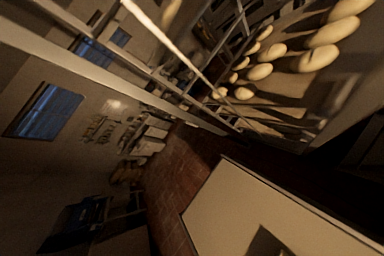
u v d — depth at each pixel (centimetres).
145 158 280.7
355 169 43.8
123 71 219.5
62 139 207.1
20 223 136.4
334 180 69.9
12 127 171.3
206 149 162.4
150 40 224.8
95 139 238.1
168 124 264.1
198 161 161.2
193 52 290.4
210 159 147.7
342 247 21.6
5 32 18.2
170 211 149.4
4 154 173.6
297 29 33.1
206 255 36.2
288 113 34.1
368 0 21.1
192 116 51.8
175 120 301.2
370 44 9.8
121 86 30.6
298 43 30.2
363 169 40.0
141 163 276.9
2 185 167.1
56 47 21.7
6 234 124.0
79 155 233.7
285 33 36.0
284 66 29.5
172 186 172.4
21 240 124.0
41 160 201.9
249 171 39.9
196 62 307.7
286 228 27.6
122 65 214.7
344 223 23.1
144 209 181.0
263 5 121.4
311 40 24.7
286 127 52.1
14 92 156.2
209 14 152.6
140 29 208.7
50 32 153.6
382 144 42.3
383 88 9.6
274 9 124.2
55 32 155.9
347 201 63.1
